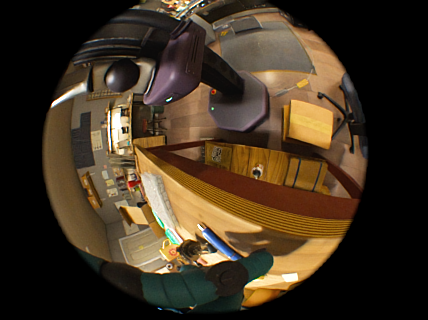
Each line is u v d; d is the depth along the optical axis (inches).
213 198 3.34
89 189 33.69
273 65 18.44
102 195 48.12
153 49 5.83
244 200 3.10
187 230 5.37
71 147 21.03
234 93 23.44
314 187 10.09
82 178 28.72
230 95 24.70
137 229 58.31
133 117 68.27
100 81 3.84
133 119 68.73
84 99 23.54
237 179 7.85
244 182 7.28
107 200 51.87
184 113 56.26
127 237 43.66
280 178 17.93
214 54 10.98
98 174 46.80
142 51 5.47
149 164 8.06
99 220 35.45
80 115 24.97
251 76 18.78
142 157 10.48
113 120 53.95
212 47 31.61
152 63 6.30
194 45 4.89
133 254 29.51
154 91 7.87
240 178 7.99
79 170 29.31
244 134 34.01
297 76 13.99
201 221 3.72
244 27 13.69
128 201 70.88
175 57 4.86
